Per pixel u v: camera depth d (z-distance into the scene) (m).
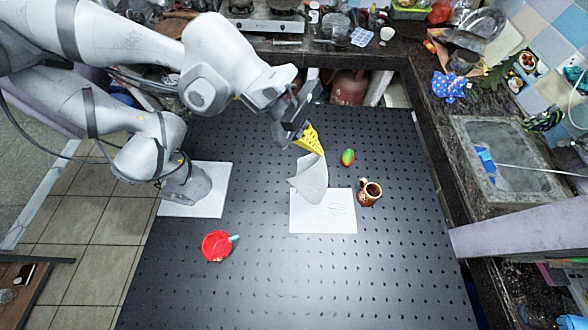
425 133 1.183
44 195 1.720
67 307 1.363
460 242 0.852
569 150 0.972
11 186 1.748
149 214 1.673
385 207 0.913
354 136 1.097
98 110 0.492
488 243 0.732
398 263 0.805
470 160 0.999
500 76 1.170
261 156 1.019
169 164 0.645
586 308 0.716
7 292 1.229
